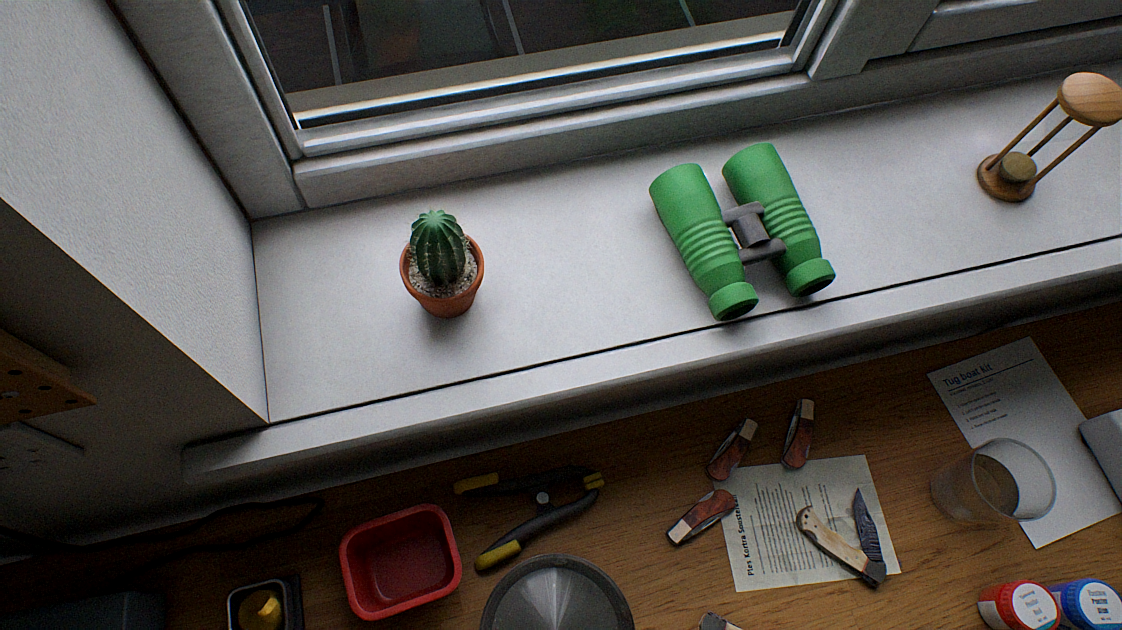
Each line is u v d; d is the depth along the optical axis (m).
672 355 0.623
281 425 0.590
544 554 0.690
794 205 0.636
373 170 0.644
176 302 0.440
